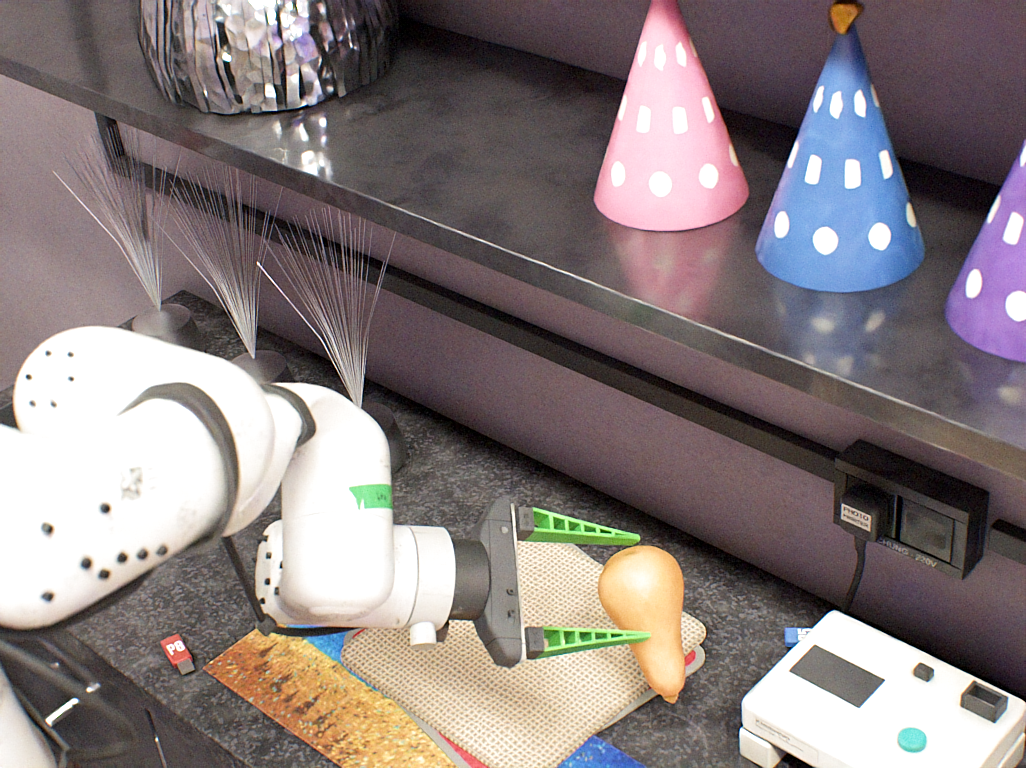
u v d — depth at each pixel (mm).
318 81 1297
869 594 1397
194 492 783
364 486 1062
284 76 1285
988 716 1217
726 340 983
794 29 1161
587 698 1360
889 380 926
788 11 1157
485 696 1370
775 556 1460
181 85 1324
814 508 1393
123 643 1476
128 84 1385
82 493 722
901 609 1378
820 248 1003
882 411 922
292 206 1737
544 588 1478
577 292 1060
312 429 991
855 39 962
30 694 1718
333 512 1048
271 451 837
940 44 1083
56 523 711
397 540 1141
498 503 1206
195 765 1461
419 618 1144
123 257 2074
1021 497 1225
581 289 1055
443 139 1240
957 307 959
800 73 1176
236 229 1682
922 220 1072
